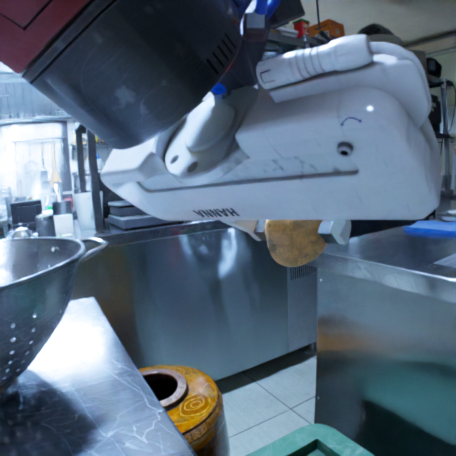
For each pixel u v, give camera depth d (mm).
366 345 679
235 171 175
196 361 1461
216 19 116
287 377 1697
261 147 144
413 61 98
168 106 119
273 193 176
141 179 188
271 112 136
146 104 117
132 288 1286
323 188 156
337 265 720
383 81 108
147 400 270
